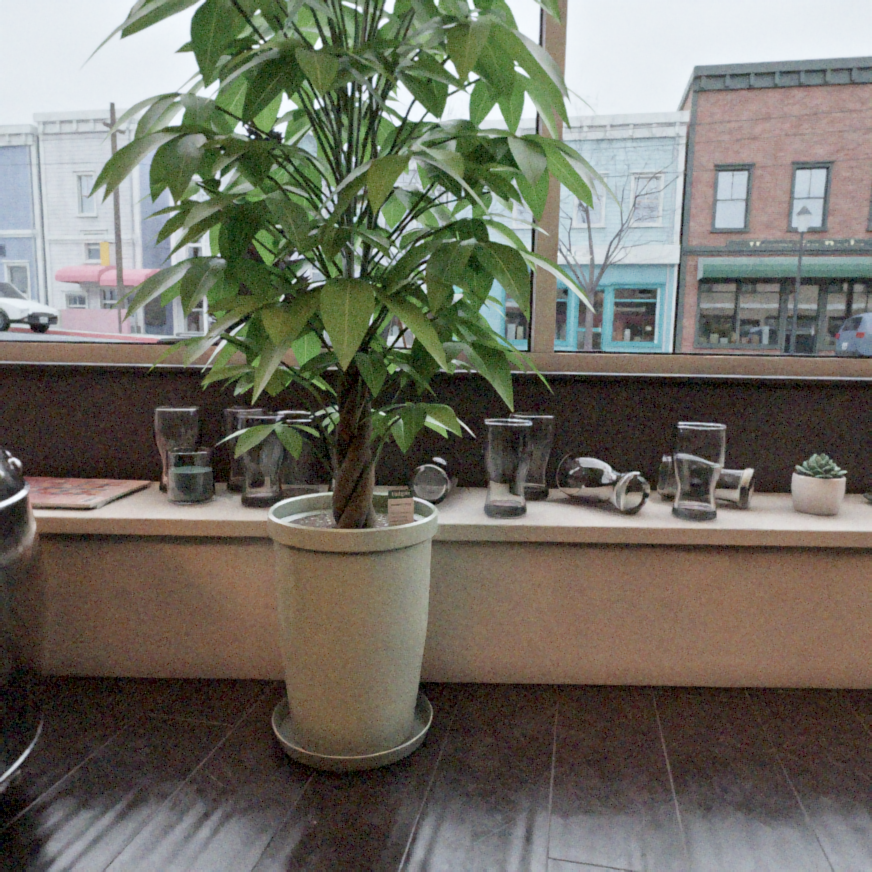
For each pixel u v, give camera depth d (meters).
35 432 1.394
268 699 1.108
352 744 0.936
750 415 1.395
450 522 1.120
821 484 1.203
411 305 0.747
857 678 1.176
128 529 1.115
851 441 1.403
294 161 1.043
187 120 0.945
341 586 0.885
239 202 0.970
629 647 1.167
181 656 1.166
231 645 1.163
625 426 1.397
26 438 1.395
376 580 0.892
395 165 0.699
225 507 1.192
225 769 0.923
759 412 1.394
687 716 1.081
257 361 1.094
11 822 0.814
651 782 0.913
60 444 1.397
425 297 0.757
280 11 0.857
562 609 1.157
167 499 1.245
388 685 0.932
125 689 1.131
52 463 1.403
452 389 1.385
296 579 0.905
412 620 0.939
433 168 0.792
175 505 1.200
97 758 0.942
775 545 1.123
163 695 1.114
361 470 0.965
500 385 0.869
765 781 0.920
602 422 1.396
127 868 0.746
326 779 0.906
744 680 1.176
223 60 0.932
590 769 0.939
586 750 0.983
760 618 1.161
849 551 1.145
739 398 1.390
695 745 1.001
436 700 1.115
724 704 1.120
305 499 1.057
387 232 1.048
